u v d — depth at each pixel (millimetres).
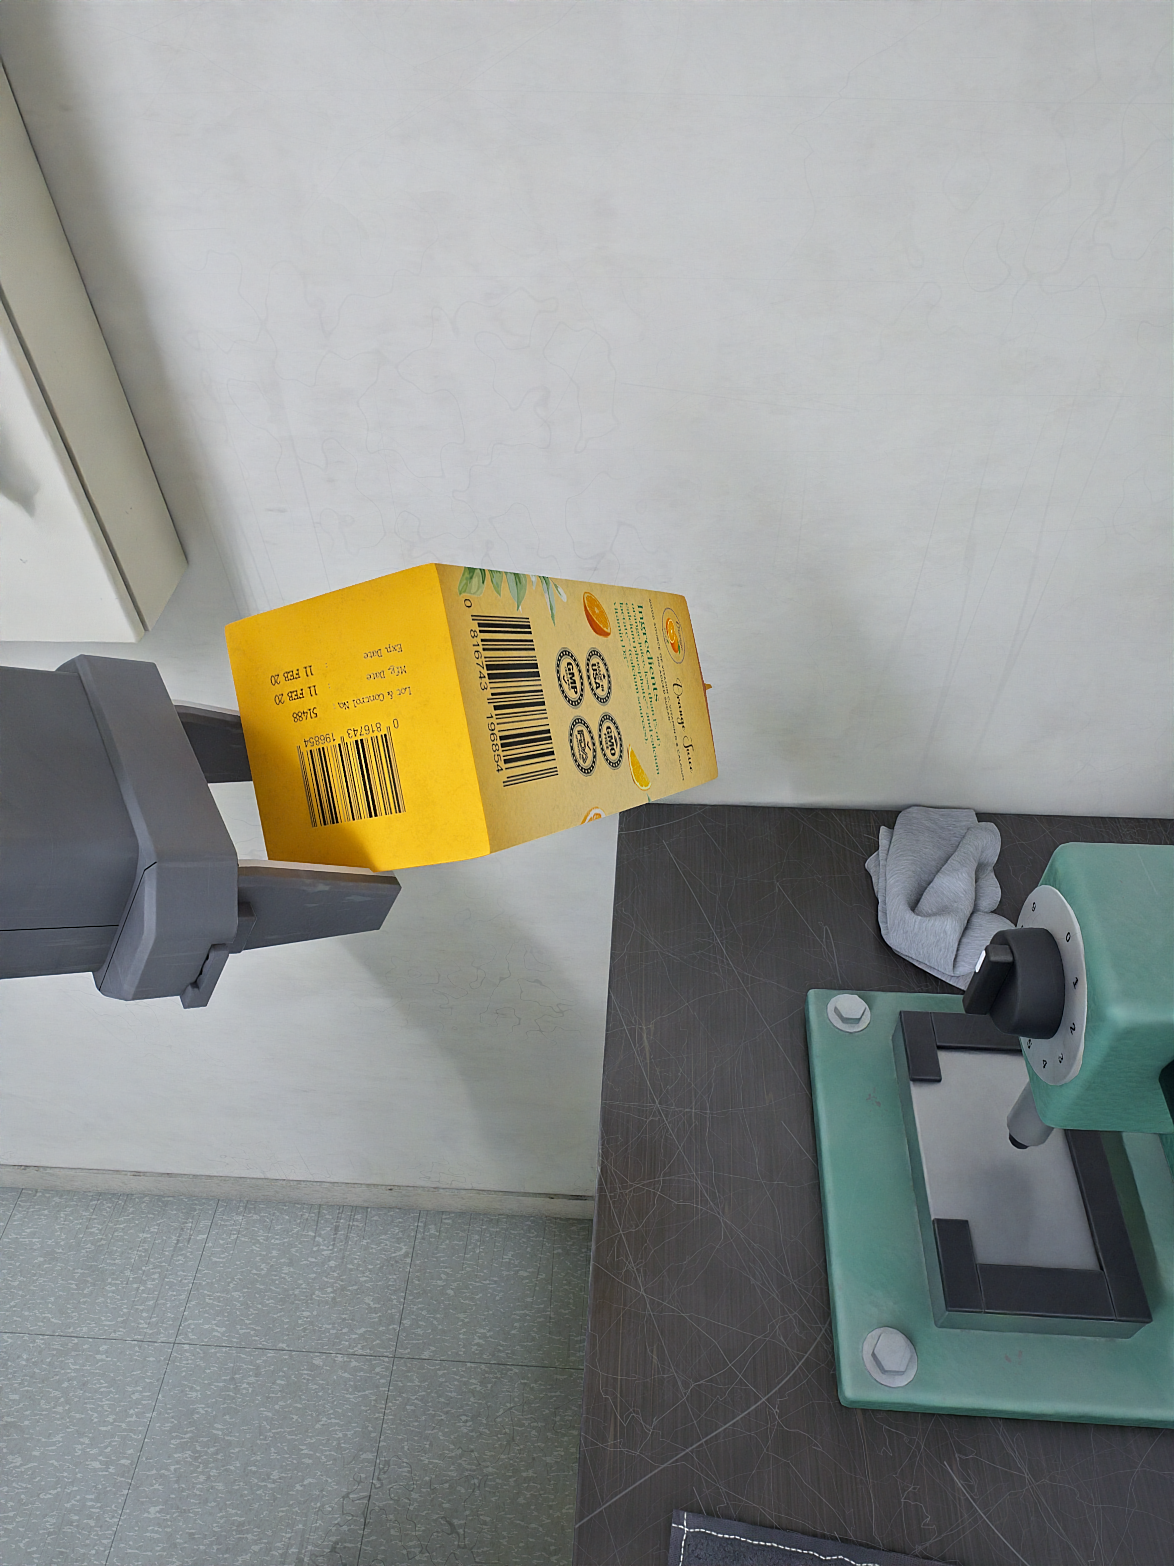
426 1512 1249
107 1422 1323
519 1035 1125
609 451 612
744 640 709
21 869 252
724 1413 534
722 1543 494
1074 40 454
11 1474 1286
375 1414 1321
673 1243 593
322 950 1026
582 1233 1470
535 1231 1473
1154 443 587
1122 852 439
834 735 769
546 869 909
